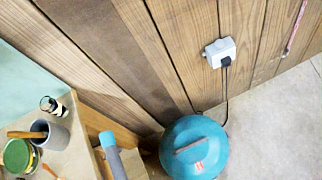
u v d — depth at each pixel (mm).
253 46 966
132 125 1249
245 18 764
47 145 610
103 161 695
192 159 1048
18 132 575
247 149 1376
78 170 652
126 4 545
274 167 1300
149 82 912
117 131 1059
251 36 886
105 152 663
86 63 681
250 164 1344
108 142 665
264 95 1449
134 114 1131
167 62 836
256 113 1428
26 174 672
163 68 861
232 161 1377
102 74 758
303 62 1442
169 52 788
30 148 665
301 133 1316
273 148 1337
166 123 1418
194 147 1060
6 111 693
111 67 741
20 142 661
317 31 1082
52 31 529
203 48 838
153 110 1168
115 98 928
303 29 999
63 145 663
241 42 899
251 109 1444
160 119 1318
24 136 587
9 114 714
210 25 733
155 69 848
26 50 544
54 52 591
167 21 649
